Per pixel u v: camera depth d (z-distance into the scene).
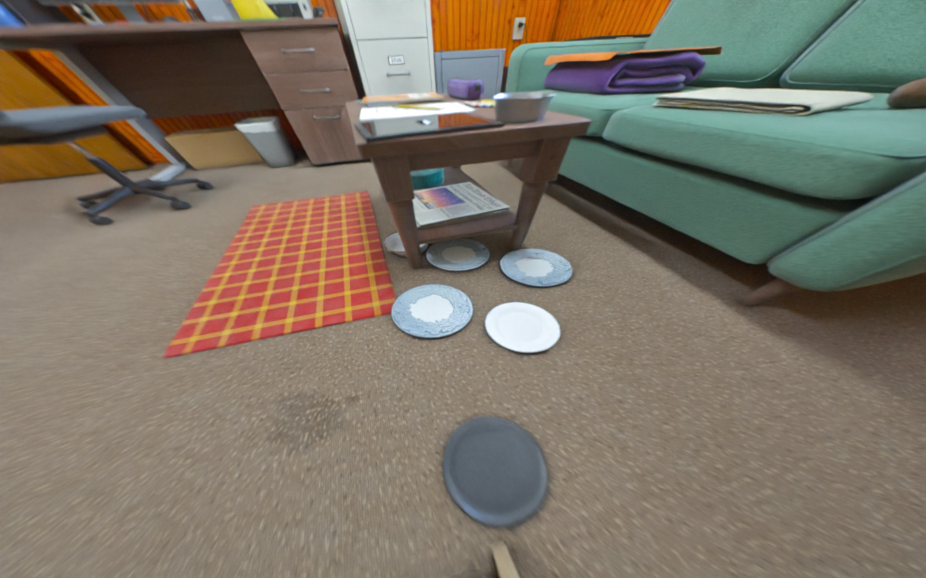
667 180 0.636
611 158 0.762
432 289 0.677
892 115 0.437
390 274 0.754
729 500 0.348
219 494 0.377
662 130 0.586
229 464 0.406
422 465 0.394
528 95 0.487
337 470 0.393
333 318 0.624
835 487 0.354
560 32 1.675
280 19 1.022
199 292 0.729
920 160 0.338
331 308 0.650
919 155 0.339
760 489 0.356
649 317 0.592
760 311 0.592
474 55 1.437
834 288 0.438
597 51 1.015
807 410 0.429
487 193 0.826
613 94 0.779
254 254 0.858
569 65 0.888
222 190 1.356
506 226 0.703
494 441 0.409
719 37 0.808
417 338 0.575
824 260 0.428
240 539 0.340
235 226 1.032
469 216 0.721
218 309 0.665
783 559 0.307
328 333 0.597
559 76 0.909
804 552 0.310
